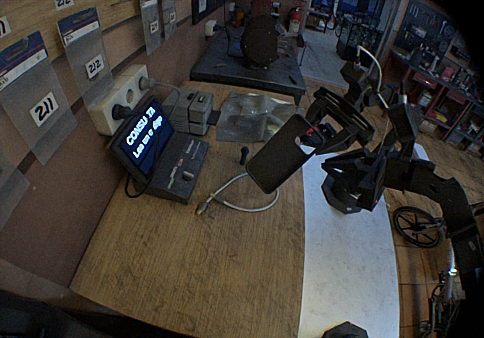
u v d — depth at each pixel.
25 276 0.300
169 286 0.445
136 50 0.556
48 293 0.361
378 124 2.324
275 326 0.381
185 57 0.990
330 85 2.916
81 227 0.477
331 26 6.593
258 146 0.721
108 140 0.538
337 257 0.624
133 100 0.536
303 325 0.498
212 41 1.499
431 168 0.172
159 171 0.591
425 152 1.930
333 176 0.313
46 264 0.359
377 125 2.307
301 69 3.226
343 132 0.333
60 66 0.316
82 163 0.450
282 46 1.397
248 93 0.942
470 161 1.931
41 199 0.339
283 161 0.420
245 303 0.419
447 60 1.718
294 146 0.402
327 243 0.660
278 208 0.570
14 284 0.271
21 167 0.284
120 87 0.469
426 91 2.130
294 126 0.397
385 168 0.236
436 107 2.232
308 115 0.386
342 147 0.357
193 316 0.403
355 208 0.731
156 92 0.768
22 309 0.265
